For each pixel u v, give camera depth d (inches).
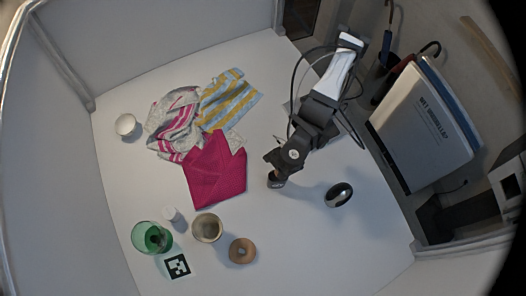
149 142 37.52
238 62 43.37
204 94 38.44
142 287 29.48
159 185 35.18
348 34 22.16
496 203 32.80
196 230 29.15
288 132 24.47
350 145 37.14
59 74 30.53
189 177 34.91
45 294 12.38
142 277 30.05
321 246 31.62
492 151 36.31
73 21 26.62
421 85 42.82
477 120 38.99
